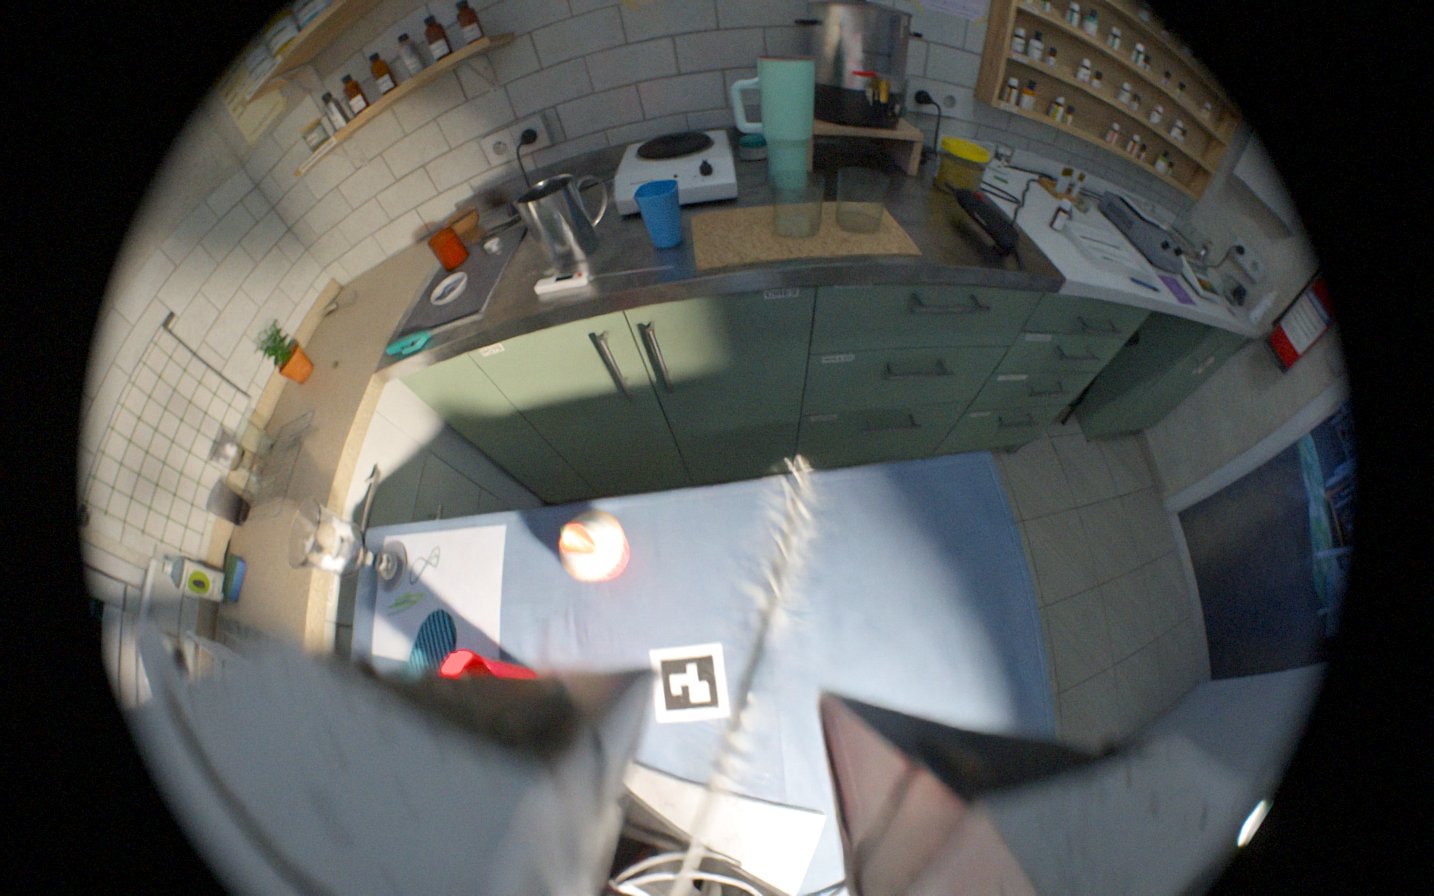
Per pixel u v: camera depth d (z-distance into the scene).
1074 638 0.942
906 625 0.318
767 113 0.475
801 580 0.349
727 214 0.570
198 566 0.314
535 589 0.371
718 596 0.352
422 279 0.668
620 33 0.447
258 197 0.387
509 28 0.371
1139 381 0.880
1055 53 0.308
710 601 0.350
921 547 0.346
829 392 0.830
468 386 0.679
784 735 0.292
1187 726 0.514
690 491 0.399
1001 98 0.508
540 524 0.402
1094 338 0.626
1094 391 1.144
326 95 0.271
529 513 0.409
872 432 0.923
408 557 0.403
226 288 0.384
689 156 0.574
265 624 0.348
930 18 0.371
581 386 0.737
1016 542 0.332
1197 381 0.730
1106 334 0.606
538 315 0.522
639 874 0.190
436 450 0.764
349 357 0.596
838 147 0.708
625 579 0.367
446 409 0.731
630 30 0.444
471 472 0.897
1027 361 0.726
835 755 0.064
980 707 0.273
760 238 0.526
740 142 0.660
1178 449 0.931
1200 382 0.733
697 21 0.441
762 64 0.392
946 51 0.440
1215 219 0.410
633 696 0.058
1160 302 0.442
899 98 0.462
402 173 0.598
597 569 0.332
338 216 0.611
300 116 0.296
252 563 0.406
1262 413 0.444
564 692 0.052
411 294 0.647
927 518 0.357
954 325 0.635
